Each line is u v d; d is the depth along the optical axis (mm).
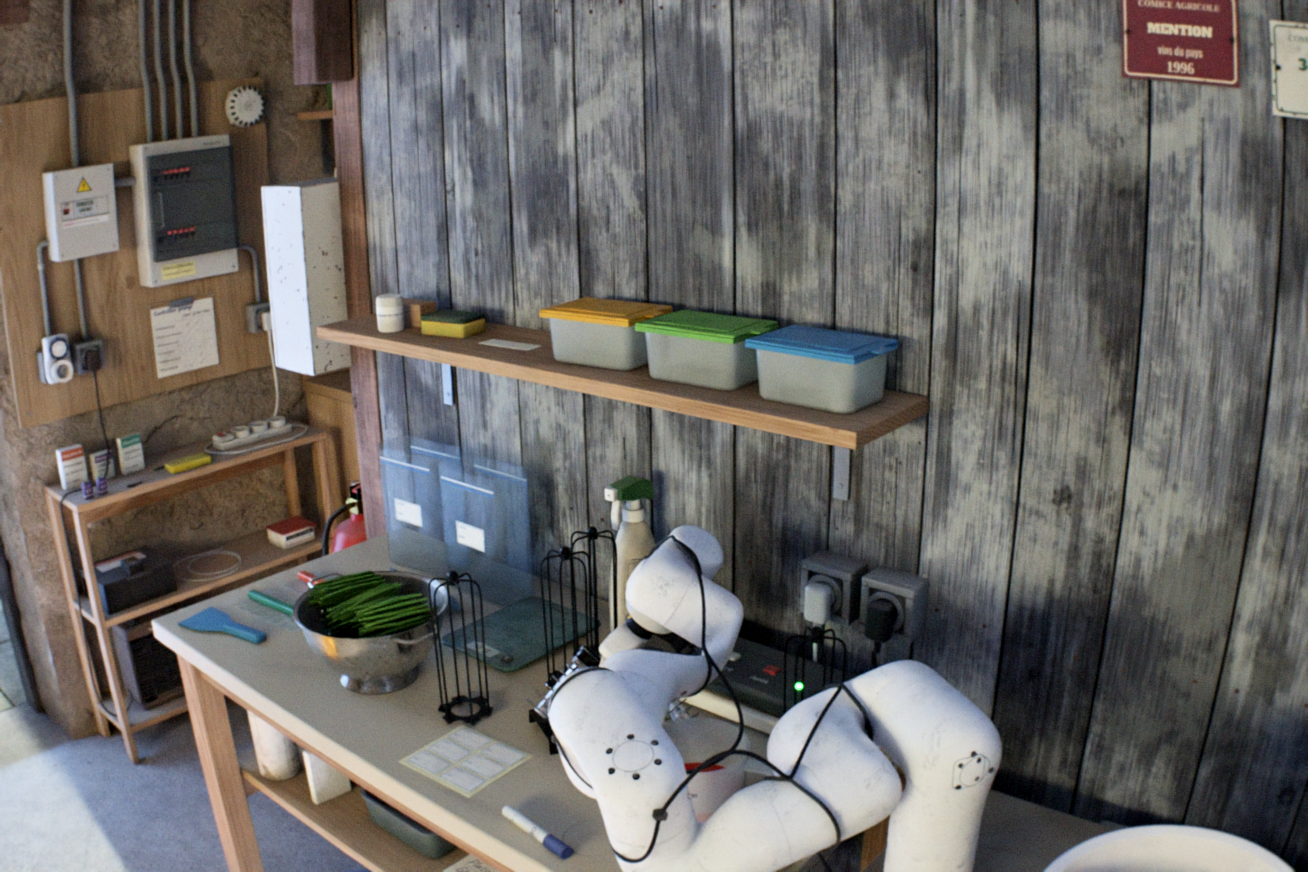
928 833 1042
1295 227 1099
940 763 1007
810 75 1470
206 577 3122
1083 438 1340
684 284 1694
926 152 1389
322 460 3344
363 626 1630
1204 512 1250
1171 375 1244
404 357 2183
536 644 1772
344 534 2470
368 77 2067
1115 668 1371
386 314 1919
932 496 1502
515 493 2060
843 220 1494
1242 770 1269
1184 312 1216
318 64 2015
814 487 1628
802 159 1512
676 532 1387
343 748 1507
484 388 2048
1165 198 1198
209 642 1803
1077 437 1345
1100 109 1224
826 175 1494
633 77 1663
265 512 3484
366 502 2382
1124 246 1248
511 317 1957
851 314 1521
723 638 1282
